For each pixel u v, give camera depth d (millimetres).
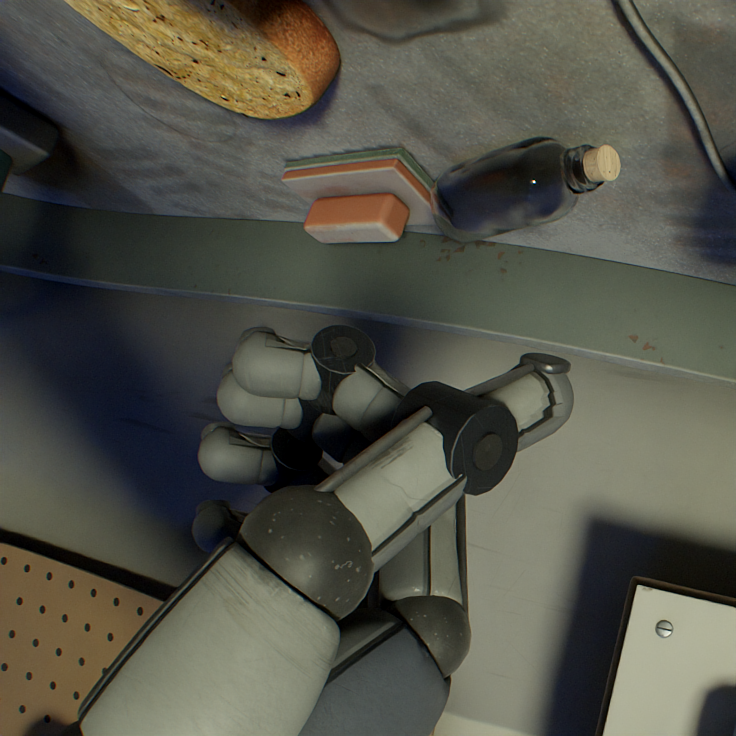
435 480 106
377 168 290
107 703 70
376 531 99
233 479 140
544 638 394
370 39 209
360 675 96
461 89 239
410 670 103
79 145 308
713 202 297
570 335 373
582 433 404
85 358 413
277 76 203
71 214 387
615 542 399
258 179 329
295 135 281
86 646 371
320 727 89
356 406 127
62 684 368
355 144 287
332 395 130
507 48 211
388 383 132
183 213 382
